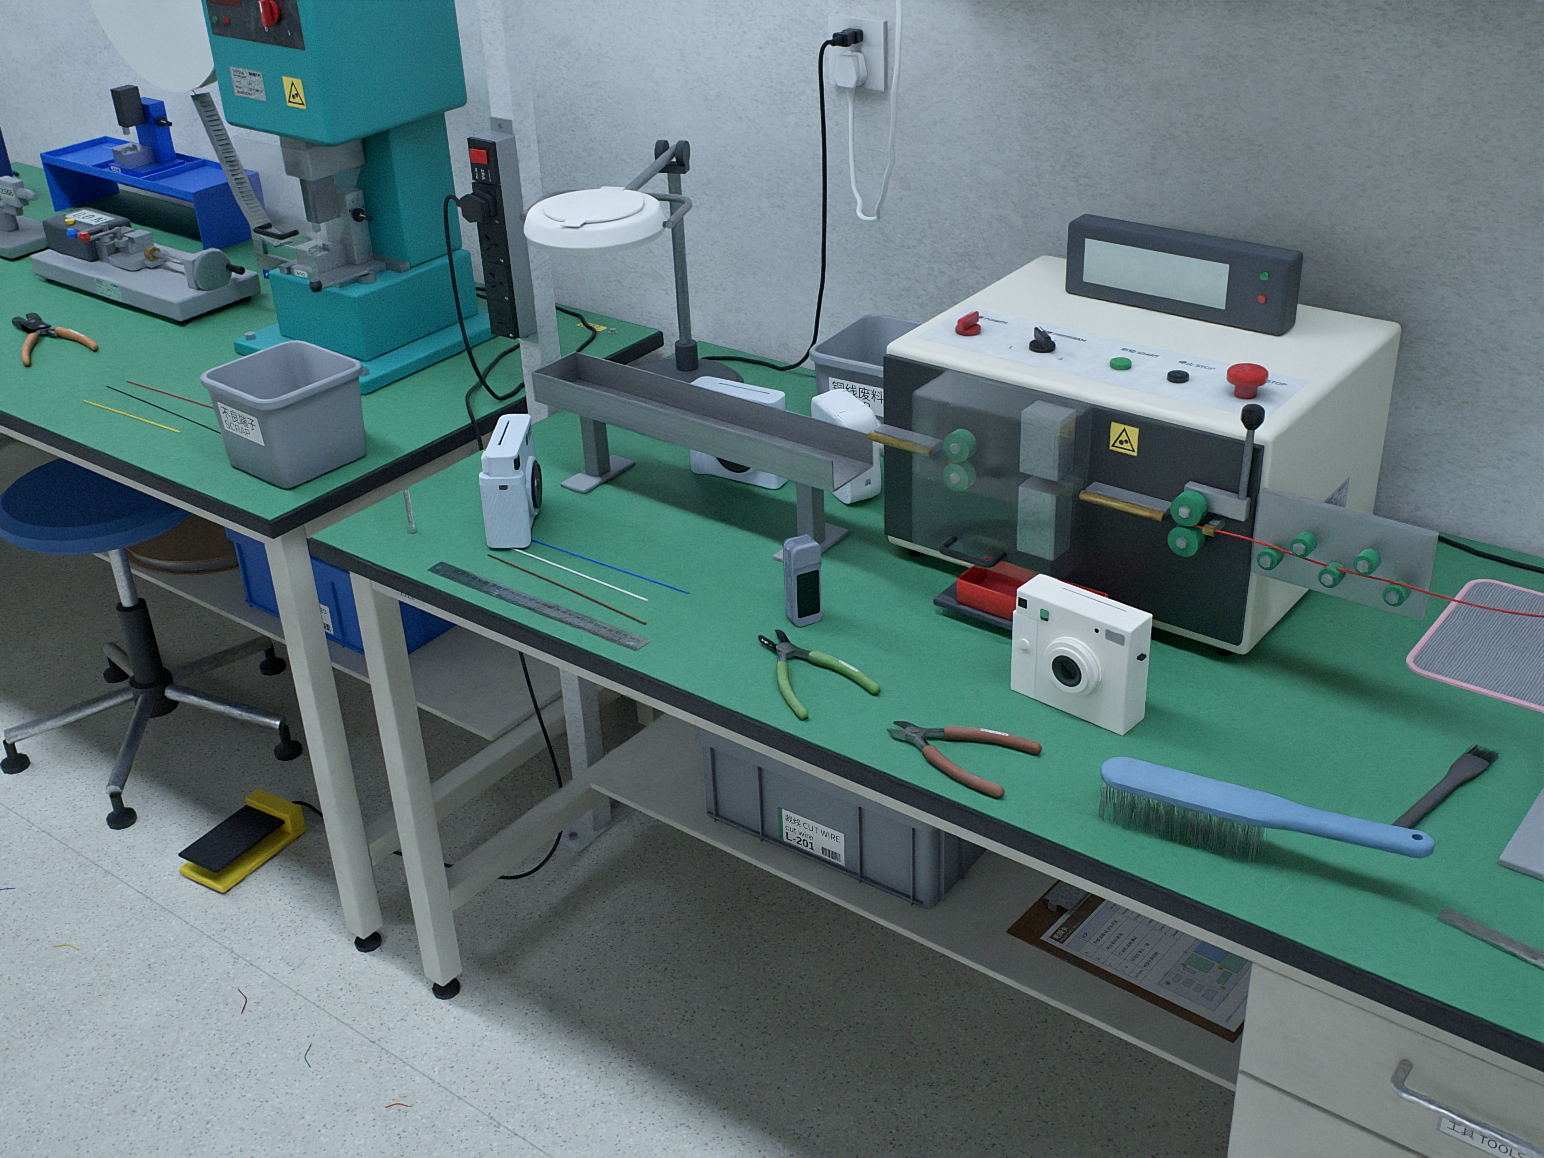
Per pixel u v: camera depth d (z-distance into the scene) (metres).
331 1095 2.294
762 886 2.623
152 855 2.760
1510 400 1.873
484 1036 2.375
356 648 2.889
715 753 2.392
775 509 2.085
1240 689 1.703
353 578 2.108
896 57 1.884
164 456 2.299
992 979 2.426
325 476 2.223
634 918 2.573
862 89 2.231
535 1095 2.277
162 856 2.757
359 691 3.153
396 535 2.071
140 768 2.972
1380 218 1.878
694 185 2.483
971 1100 2.235
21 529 2.697
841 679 1.752
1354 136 1.858
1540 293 1.806
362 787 2.893
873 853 2.284
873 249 2.329
